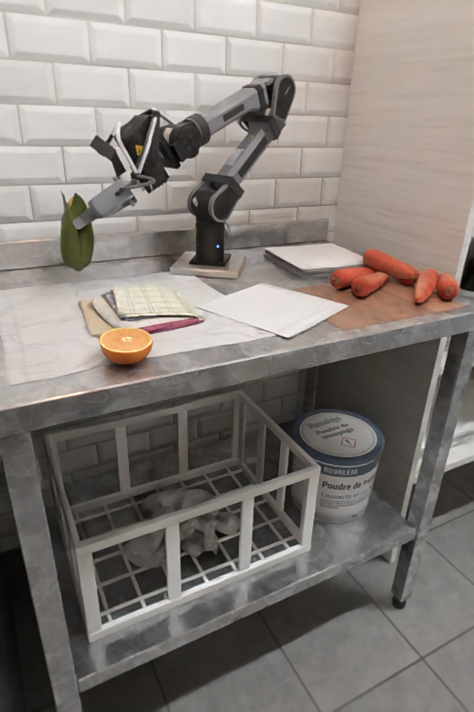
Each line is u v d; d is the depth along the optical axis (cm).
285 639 126.1
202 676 117.1
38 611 75.1
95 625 91.4
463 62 98.9
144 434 142.0
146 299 83.7
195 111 112.6
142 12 100.0
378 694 114.7
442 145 106.6
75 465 135.4
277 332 79.1
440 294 96.0
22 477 64.8
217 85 112.6
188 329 79.9
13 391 60.8
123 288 88.2
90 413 62.8
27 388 61.6
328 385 160.0
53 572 73.4
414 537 122.6
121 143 86.7
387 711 111.5
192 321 80.6
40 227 107.2
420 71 108.1
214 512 115.3
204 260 108.6
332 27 119.7
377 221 127.7
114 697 112.3
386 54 115.5
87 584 86.4
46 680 115.1
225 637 126.0
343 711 111.2
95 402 62.5
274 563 109.4
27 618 128.9
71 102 100.5
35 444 127.2
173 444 148.4
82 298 91.5
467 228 105.2
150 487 129.3
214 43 108.7
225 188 102.6
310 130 128.0
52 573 73.4
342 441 119.0
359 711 111.3
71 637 93.3
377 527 121.1
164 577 106.1
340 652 123.5
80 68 98.9
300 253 119.8
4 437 61.4
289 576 107.3
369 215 129.8
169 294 88.2
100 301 84.3
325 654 122.9
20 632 125.4
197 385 68.9
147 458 145.9
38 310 85.3
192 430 149.7
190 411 146.4
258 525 119.0
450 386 104.3
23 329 77.7
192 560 110.3
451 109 103.1
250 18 110.1
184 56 106.9
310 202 136.7
